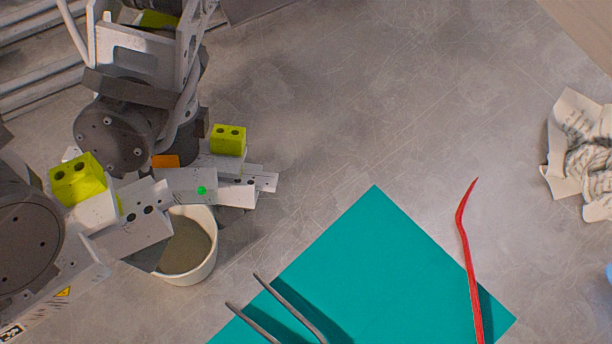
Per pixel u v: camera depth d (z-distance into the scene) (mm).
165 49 636
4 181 417
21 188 411
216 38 1002
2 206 401
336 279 903
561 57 999
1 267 418
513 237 922
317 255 912
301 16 1013
